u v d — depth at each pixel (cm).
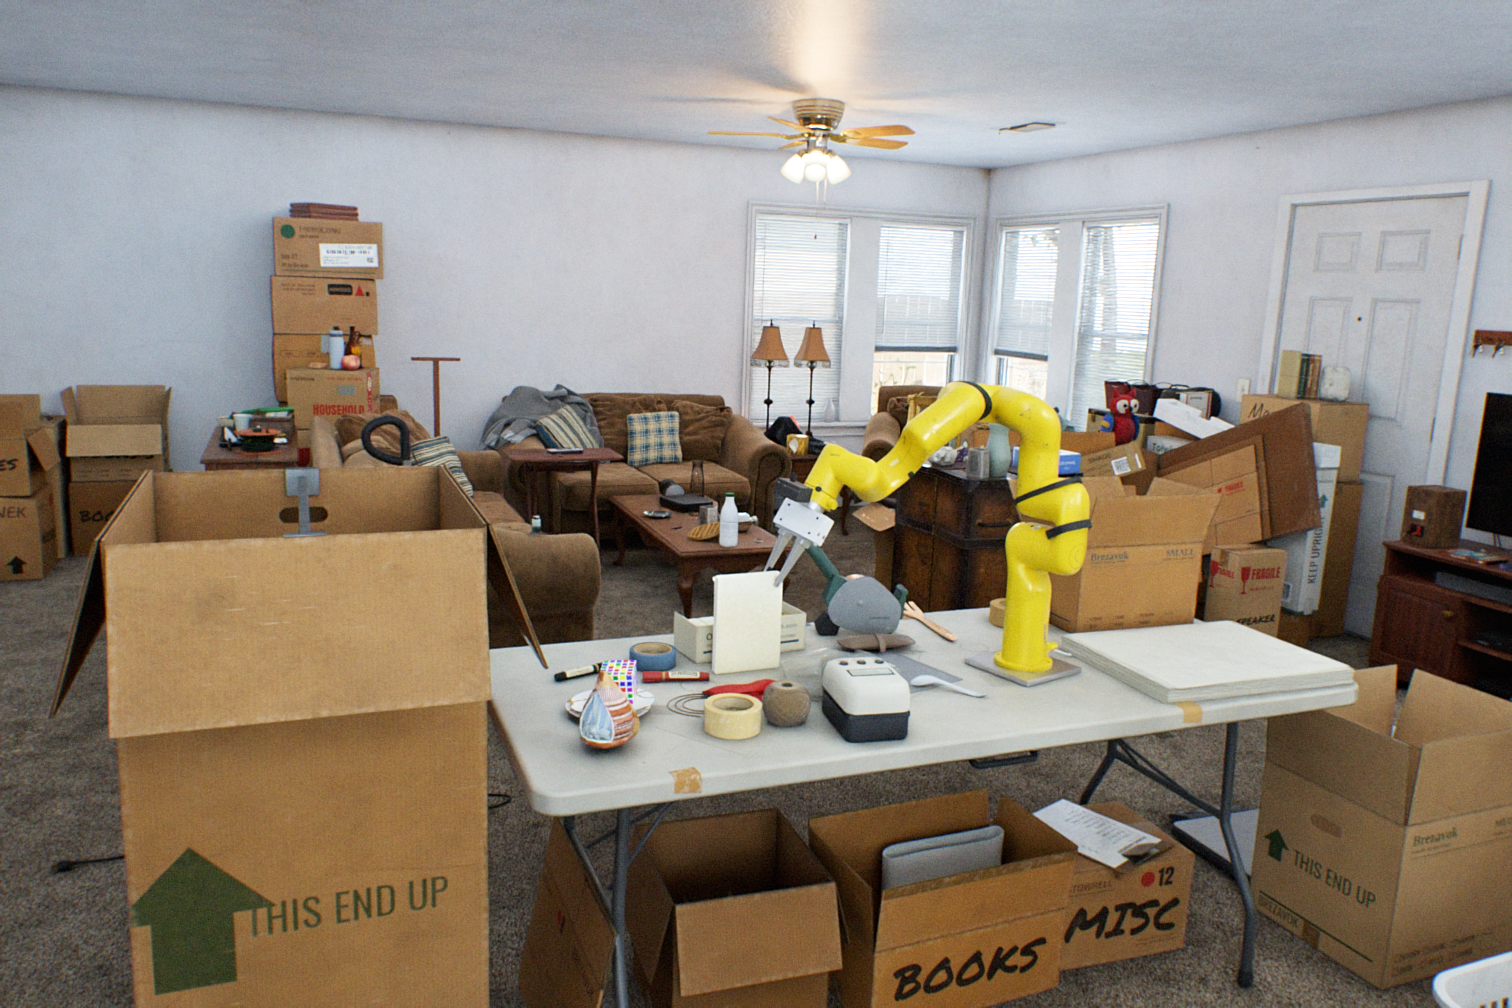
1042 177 759.3
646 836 226.1
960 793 277.4
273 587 163.2
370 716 174.8
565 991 221.8
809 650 257.0
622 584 588.2
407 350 688.8
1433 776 253.7
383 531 229.1
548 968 234.0
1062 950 263.5
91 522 601.0
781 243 768.3
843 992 248.1
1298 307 569.7
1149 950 272.3
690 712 216.7
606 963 205.2
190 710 157.4
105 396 626.1
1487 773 261.3
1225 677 238.6
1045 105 536.1
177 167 625.6
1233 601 497.1
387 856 180.0
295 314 617.6
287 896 175.2
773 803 345.4
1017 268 794.1
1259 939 281.8
